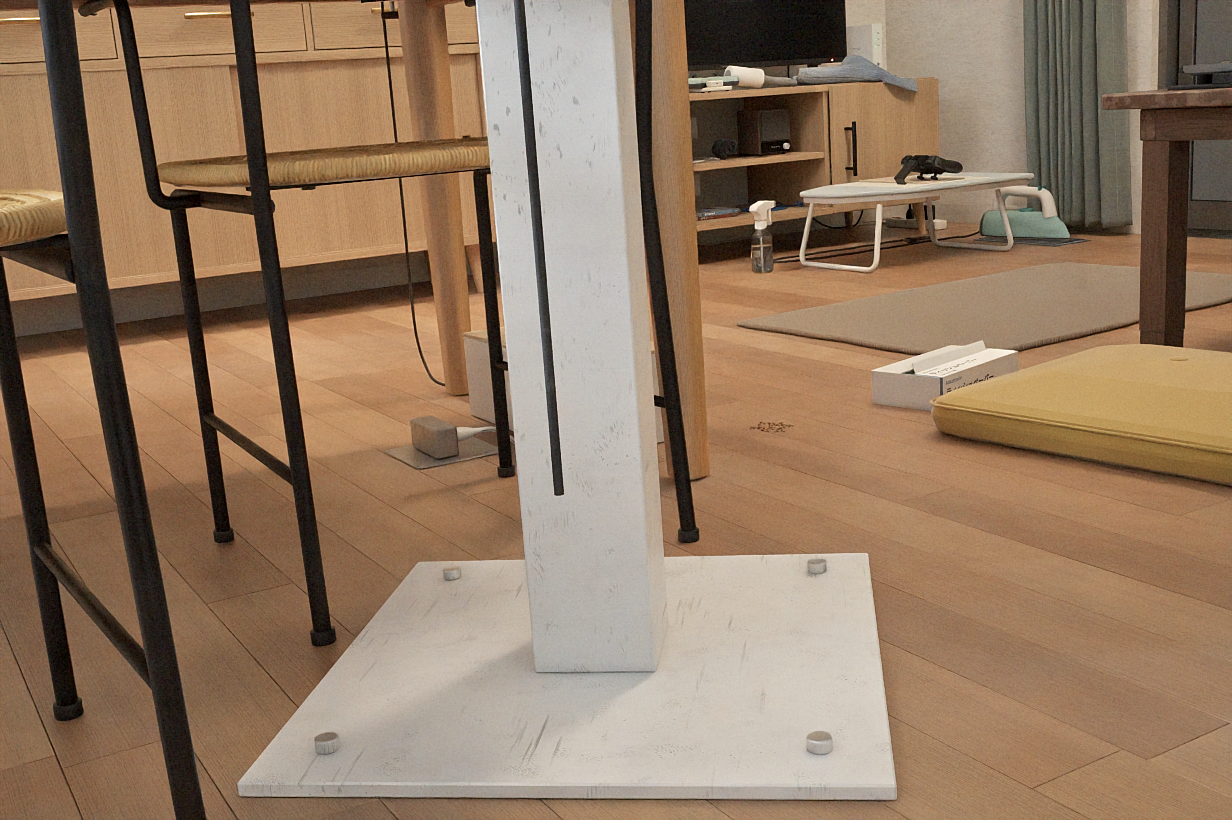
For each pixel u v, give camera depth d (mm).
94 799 974
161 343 3008
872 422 1891
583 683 1082
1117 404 1634
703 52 3853
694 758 948
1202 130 1993
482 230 1671
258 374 2562
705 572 1312
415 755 980
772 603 1222
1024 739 968
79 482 1860
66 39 707
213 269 3072
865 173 3874
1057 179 3848
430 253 2210
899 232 4181
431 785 938
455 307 2212
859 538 1417
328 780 952
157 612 773
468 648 1167
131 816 946
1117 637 1129
